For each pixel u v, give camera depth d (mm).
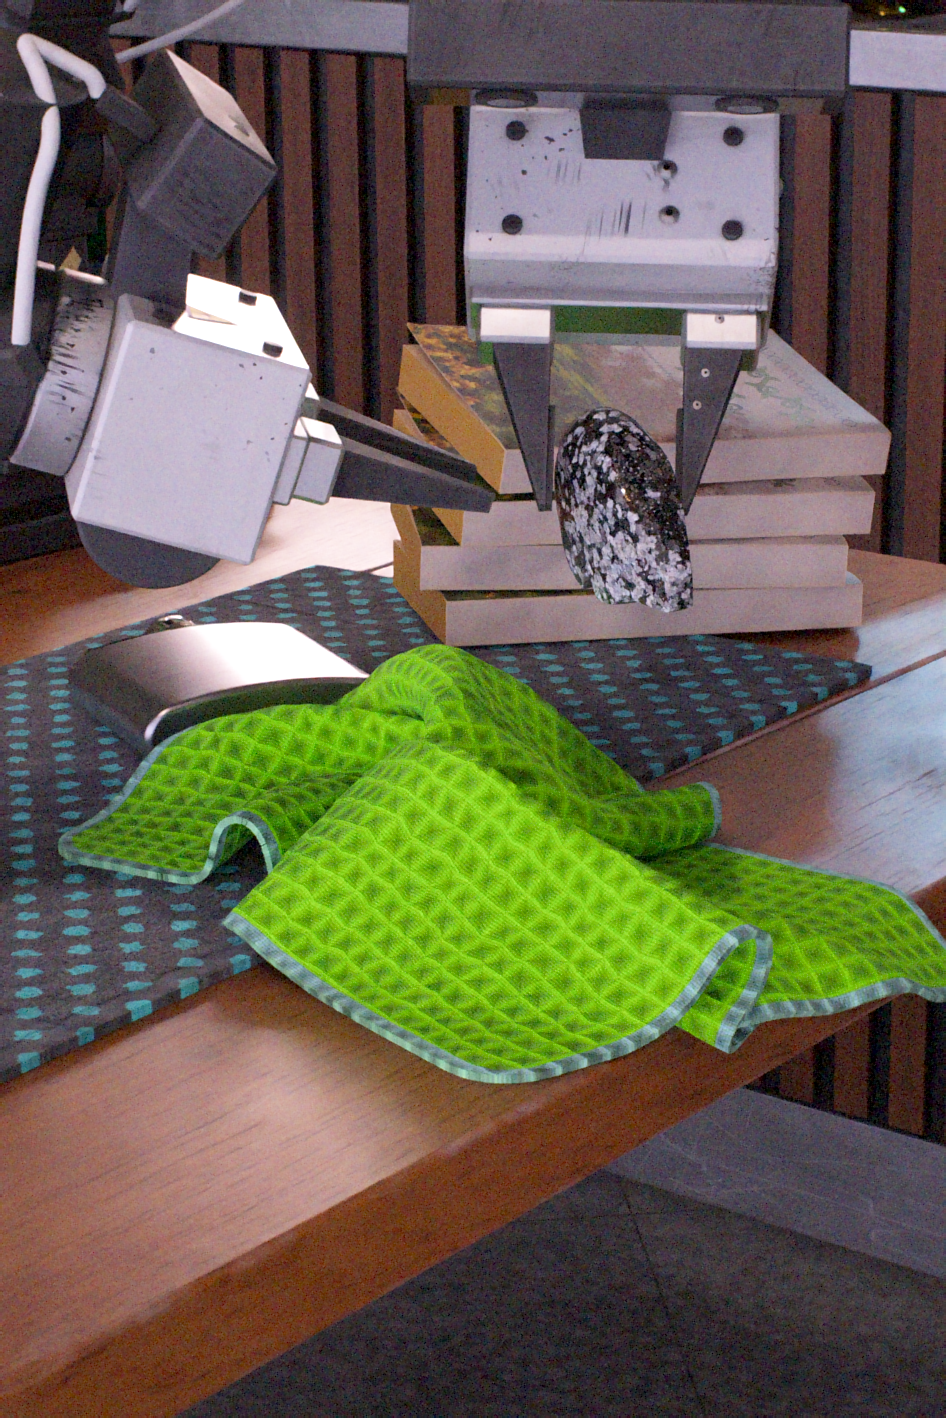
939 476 2231
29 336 870
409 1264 836
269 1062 897
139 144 886
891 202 2209
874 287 2228
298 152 2526
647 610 1284
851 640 1297
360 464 904
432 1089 878
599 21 908
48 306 886
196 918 994
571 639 1280
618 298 963
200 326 885
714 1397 2226
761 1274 2400
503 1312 2347
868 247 2224
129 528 882
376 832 973
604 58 908
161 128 871
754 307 962
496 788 962
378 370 2537
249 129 891
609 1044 899
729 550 1283
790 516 1289
